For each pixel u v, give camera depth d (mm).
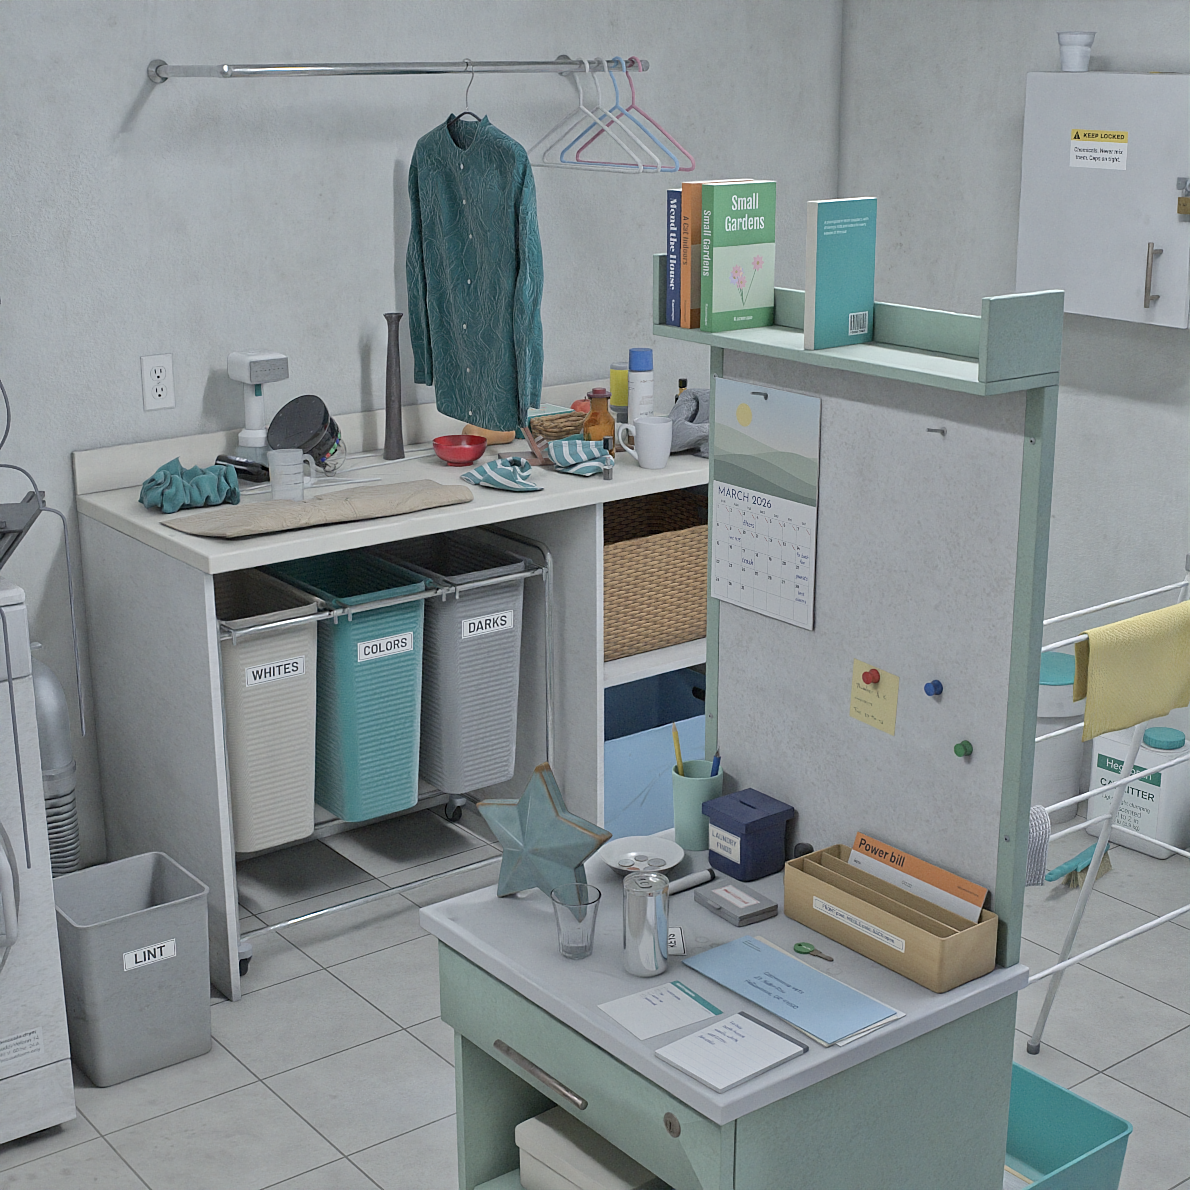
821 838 2359
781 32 4675
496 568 3913
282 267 3974
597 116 4388
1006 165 4448
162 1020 3339
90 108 3638
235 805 3690
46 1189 3003
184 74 3592
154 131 3730
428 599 3896
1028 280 4159
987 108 4463
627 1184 2268
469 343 3944
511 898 2324
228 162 3844
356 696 3780
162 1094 3285
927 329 2085
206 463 3951
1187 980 3671
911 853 2232
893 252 4792
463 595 3878
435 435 4291
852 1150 2037
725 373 2351
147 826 3803
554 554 4041
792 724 2366
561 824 2229
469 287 3926
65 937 3263
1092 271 4014
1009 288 4508
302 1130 3176
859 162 4831
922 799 2201
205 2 3733
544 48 4254
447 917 2273
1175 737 4201
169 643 3543
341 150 3997
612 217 4481
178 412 3902
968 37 4469
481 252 3860
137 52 3671
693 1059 1938
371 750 3840
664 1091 1967
